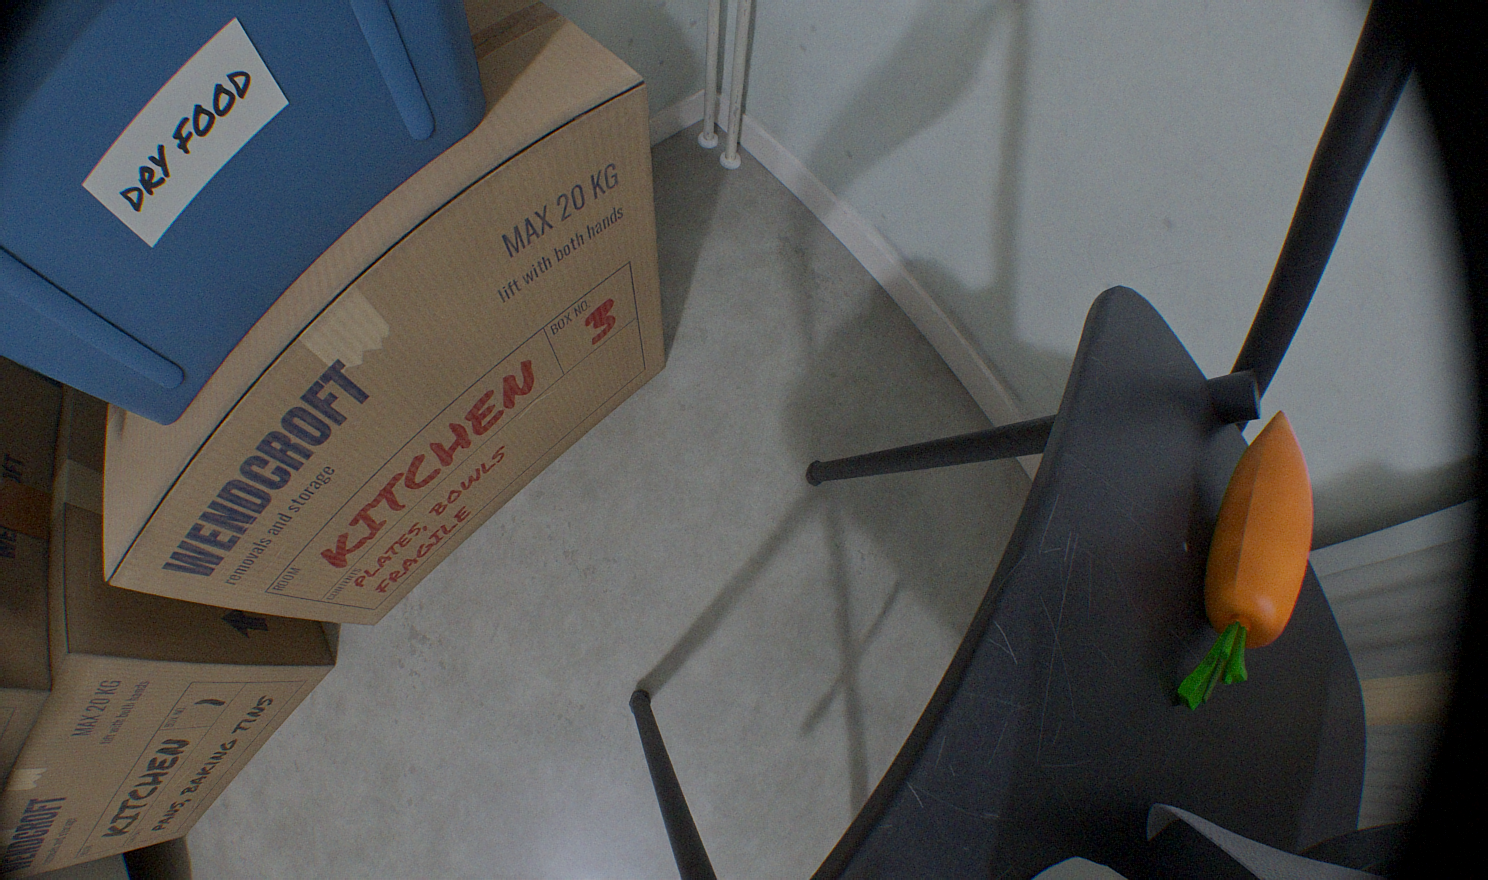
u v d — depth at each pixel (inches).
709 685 20.15
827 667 20.46
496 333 13.82
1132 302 5.67
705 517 22.59
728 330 25.89
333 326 8.94
